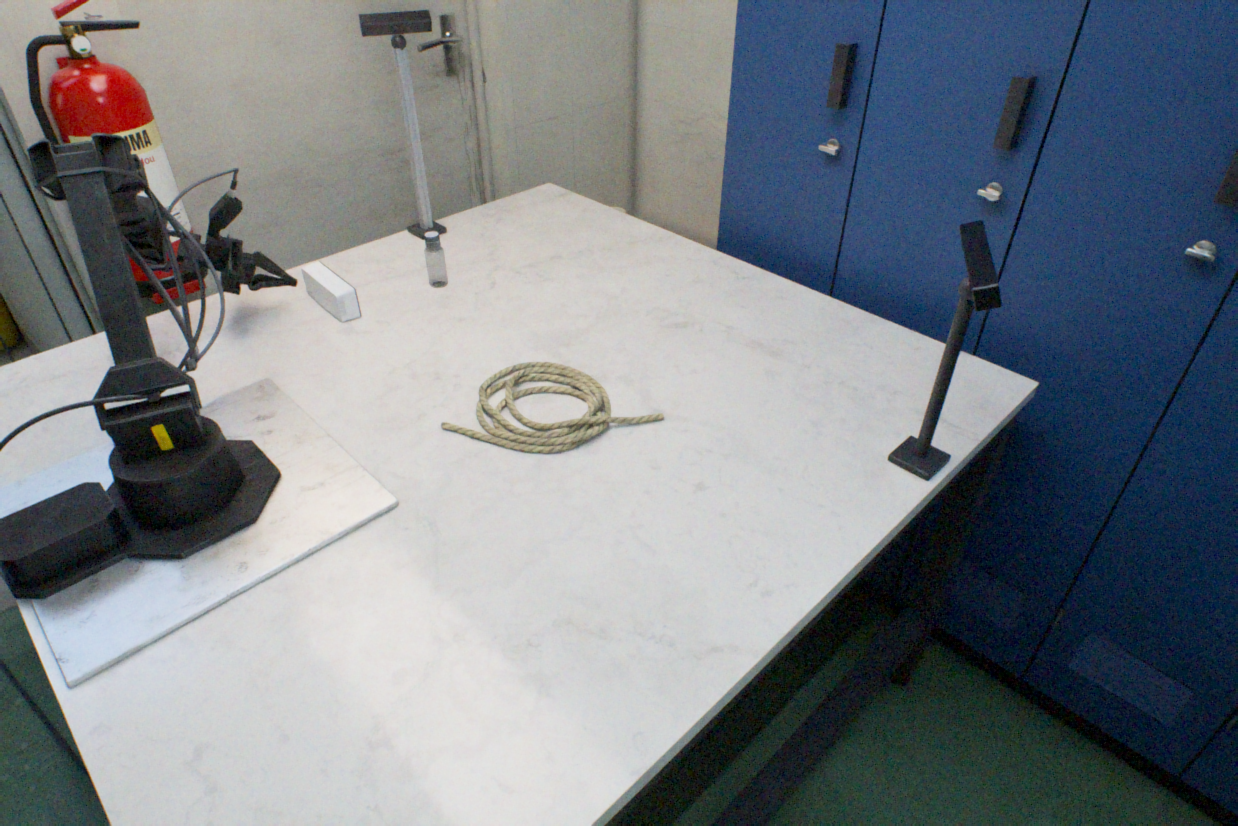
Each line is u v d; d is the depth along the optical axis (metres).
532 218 1.671
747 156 1.475
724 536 0.916
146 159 1.287
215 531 0.895
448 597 0.842
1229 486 1.104
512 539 0.912
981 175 1.175
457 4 1.855
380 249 1.546
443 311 1.345
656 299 1.382
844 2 1.214
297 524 0.917
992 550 1.447
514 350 1.245
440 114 1.952
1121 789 1.430
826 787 1.436
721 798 1.419
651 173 2.341
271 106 1.655
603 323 1.314
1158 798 1.416
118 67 1.246
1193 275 1.028
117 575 0.852
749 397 1.143
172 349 1.245
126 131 1.246
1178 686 1.290
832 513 0.948
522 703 0.739
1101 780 1.445
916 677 1.625
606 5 2.035
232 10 1.523
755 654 0.784
